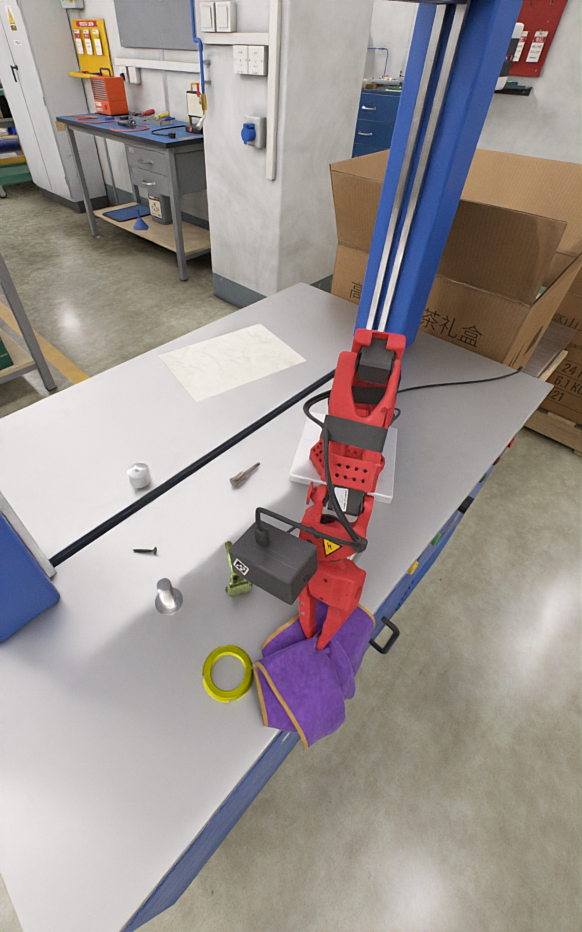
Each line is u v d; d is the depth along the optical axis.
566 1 2.454
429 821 0.899
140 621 0.468
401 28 3.088
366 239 0.960
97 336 2.319
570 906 0.813
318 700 0.394
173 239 2.921
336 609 0.406
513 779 0.951
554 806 0.918
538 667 1.121
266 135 1.832
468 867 0.849
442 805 0.917
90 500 0.588
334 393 0.401
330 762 0.970
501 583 1.292
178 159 2.425
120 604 0.481
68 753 0.382
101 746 0.386
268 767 0.661
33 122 3.580
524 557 1.358
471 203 0.731
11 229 3.557
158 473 0.625
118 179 3.723
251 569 0.357
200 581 0.503
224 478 0.620
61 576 0.506
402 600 0.985
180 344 0.885
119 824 0.348
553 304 0.974
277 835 0.881
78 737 0.390
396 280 0.760
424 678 1.099
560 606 1.242
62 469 0.629
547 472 1.624
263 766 0.584
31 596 0.444
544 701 1.063
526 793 0.933
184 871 0.536
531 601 1.252
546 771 0.962
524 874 0.843
